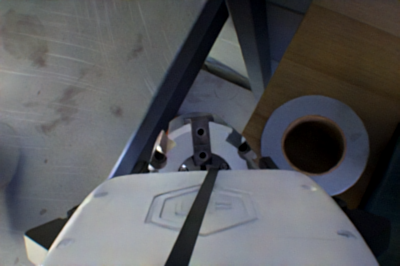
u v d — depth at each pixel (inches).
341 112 10.99
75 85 11.60
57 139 11.35
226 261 3.10
